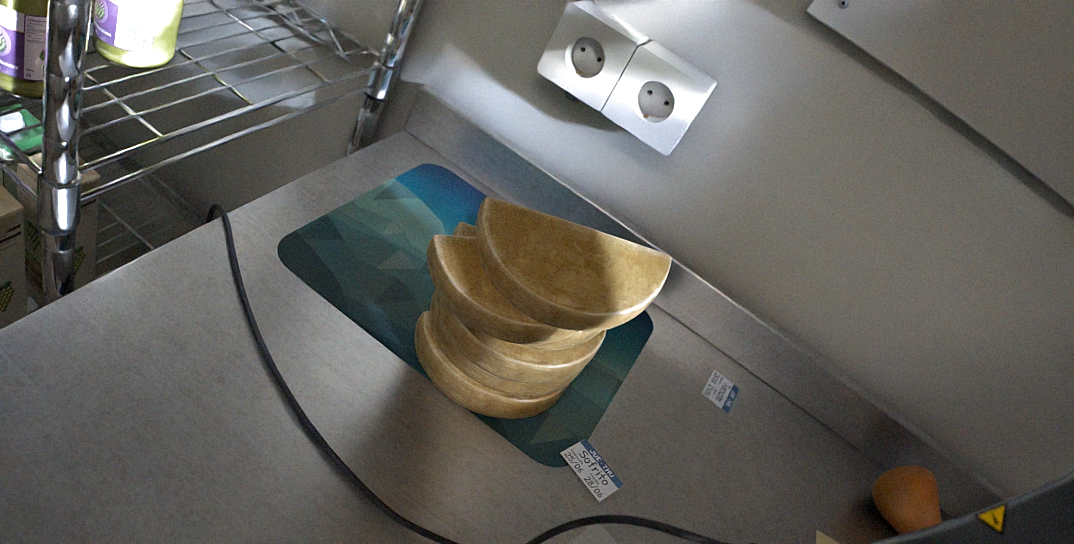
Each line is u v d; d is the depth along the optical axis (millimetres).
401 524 444
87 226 767
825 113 632
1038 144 541
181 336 481
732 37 641
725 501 592
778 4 610
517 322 458
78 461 381
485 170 796
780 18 614
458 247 477
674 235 751
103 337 450
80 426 397
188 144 1026
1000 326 633
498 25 737
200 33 924
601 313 449
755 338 737
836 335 716
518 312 463
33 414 387
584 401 611
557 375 518
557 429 573
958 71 549
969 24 530
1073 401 626
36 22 449
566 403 600
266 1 778
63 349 428
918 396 701
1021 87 530
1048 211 573
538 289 446
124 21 540
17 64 465
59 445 382
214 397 458
